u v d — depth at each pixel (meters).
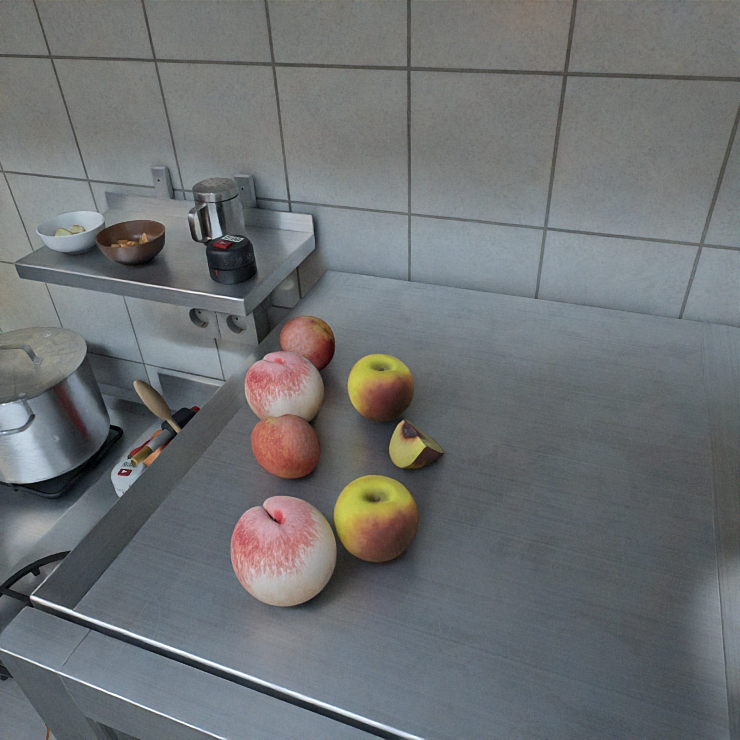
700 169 0.783
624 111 0.776
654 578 0.543
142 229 0.978
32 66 1.040
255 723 0.462
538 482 0.639
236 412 0.747
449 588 0.543
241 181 1.008
